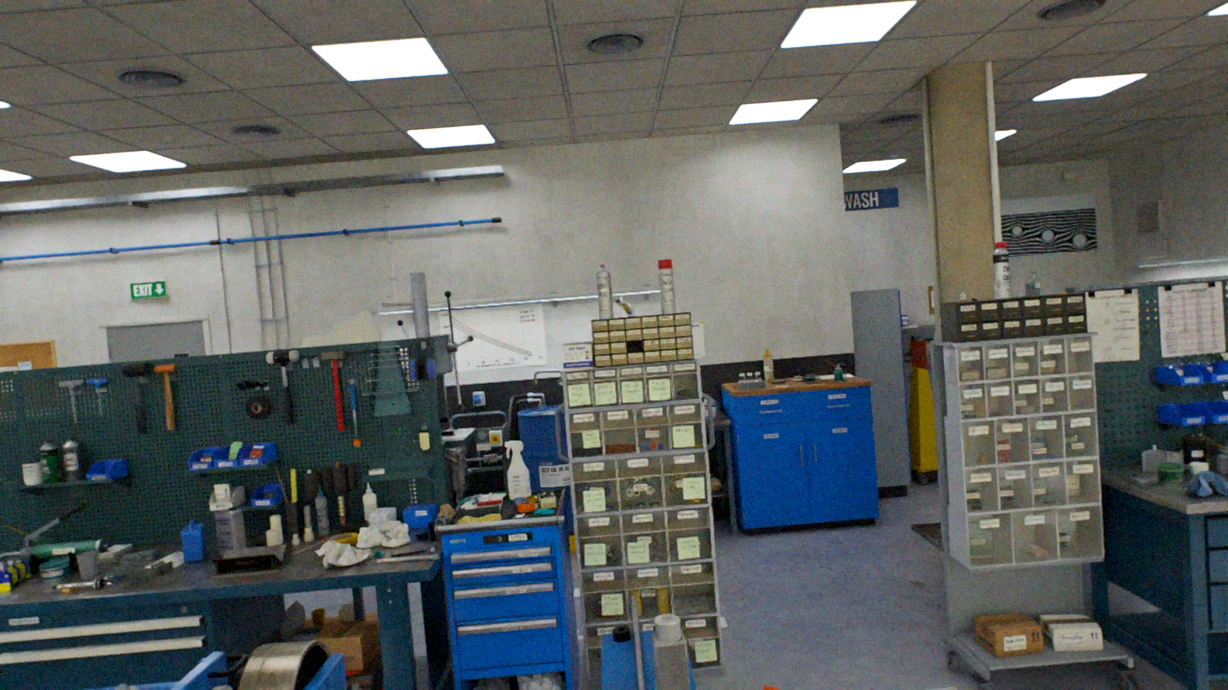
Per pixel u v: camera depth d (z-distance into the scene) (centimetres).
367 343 362.5
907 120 650.9
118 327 645.5
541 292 649.8
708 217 649.2
